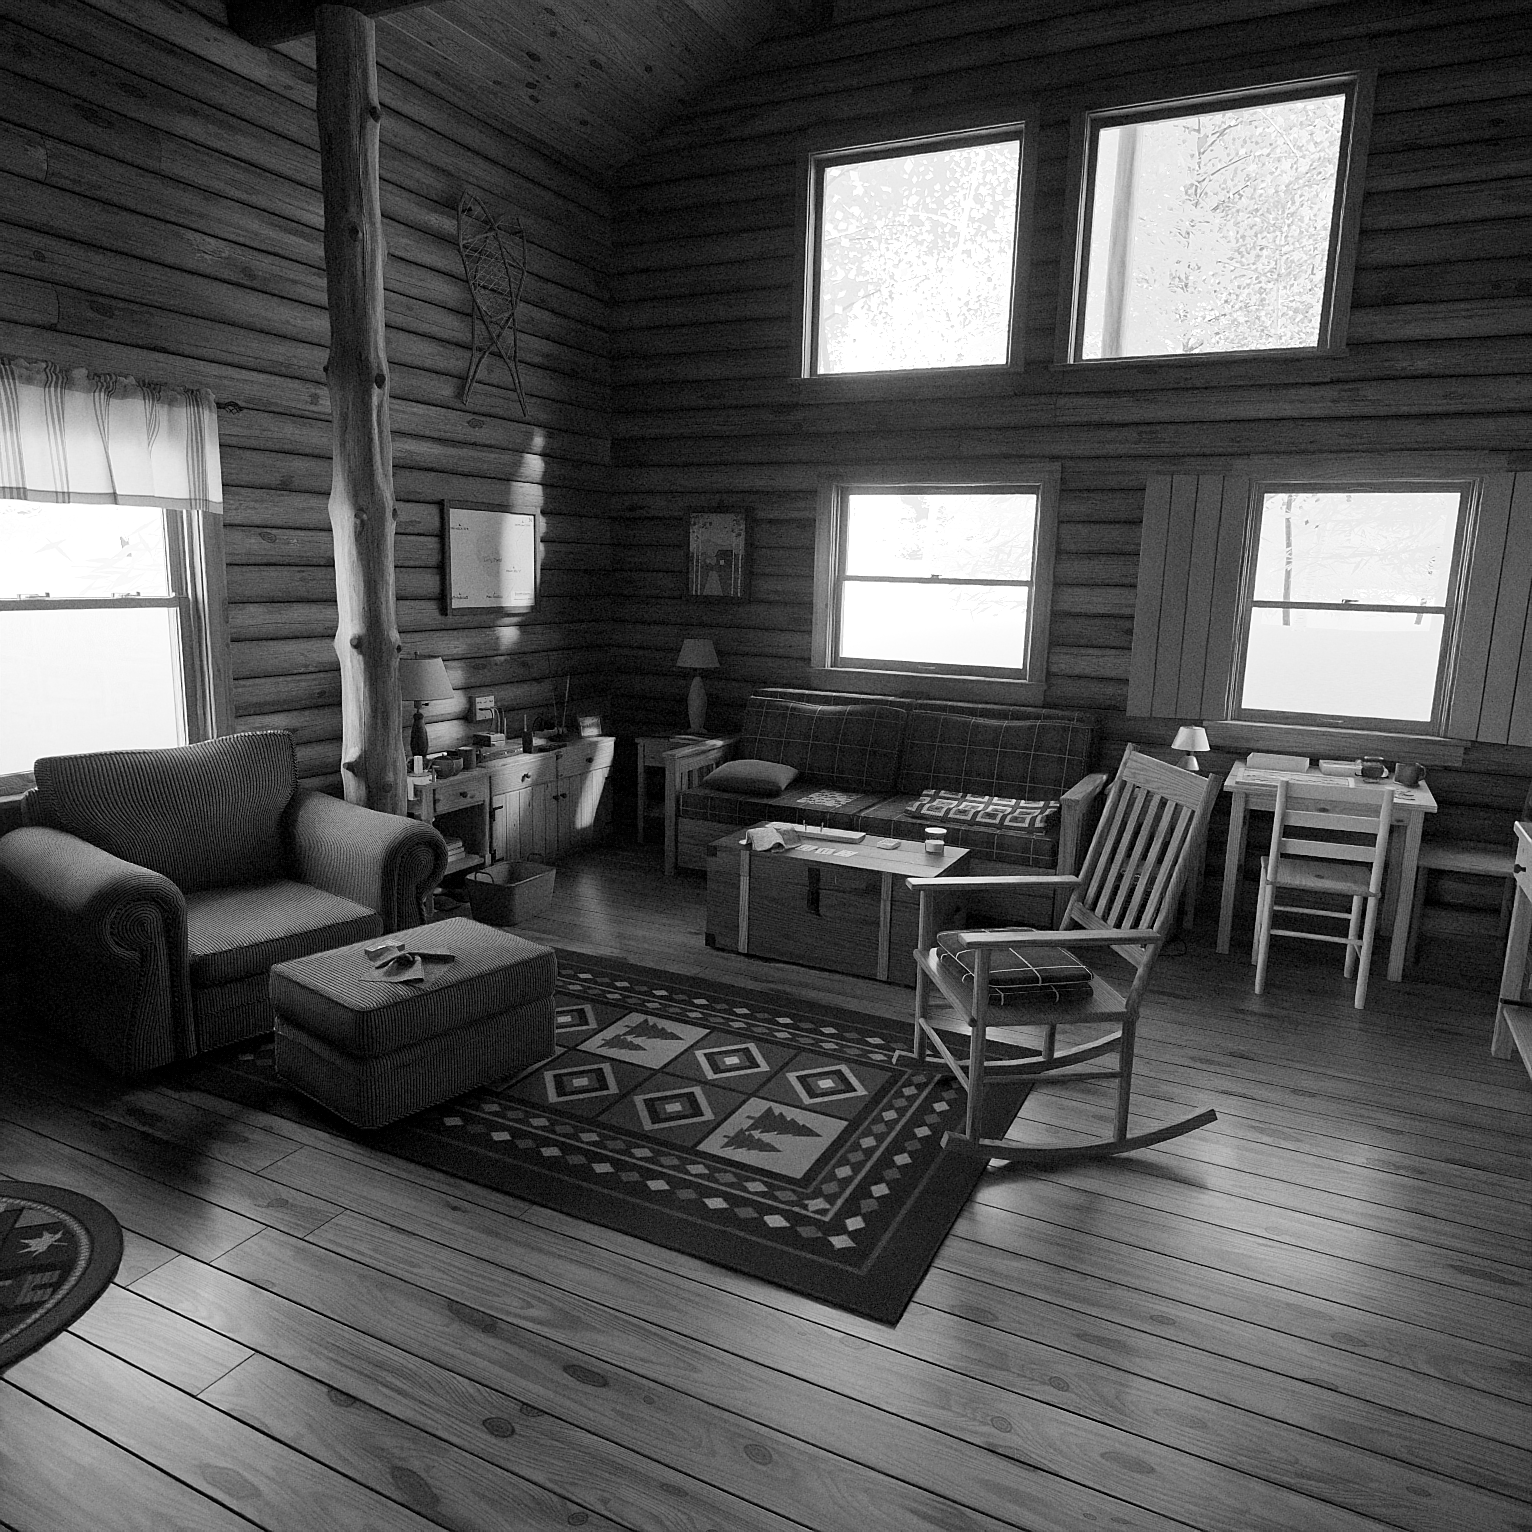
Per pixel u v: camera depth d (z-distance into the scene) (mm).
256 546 4461
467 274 5264
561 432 6147
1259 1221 2750
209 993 3362
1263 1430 2075
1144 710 5224
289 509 4573
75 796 3645
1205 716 5197
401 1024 2964
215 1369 2159
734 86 5861
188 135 4039
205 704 4351
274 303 4418
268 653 4562
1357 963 4627
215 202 4149
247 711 4518
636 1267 2506
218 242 4184
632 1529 1829
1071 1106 3318
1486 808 4878
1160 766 3134
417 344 5111
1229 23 4855
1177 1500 1913
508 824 5436
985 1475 1955
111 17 3760
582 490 6382
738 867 4452
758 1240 2603
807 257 5820
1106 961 4571
